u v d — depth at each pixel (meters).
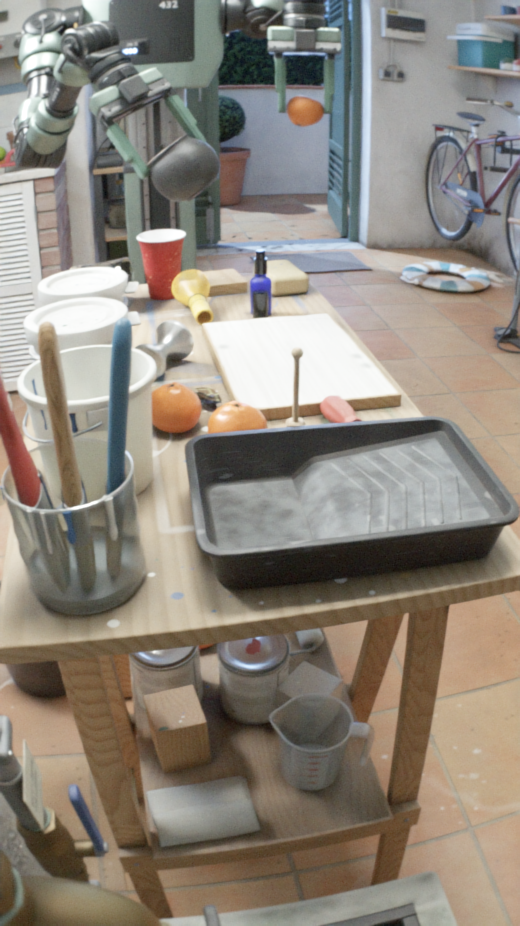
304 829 0.795
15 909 0.130
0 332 2.361
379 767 1.198
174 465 0.704
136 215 1.542
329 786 0.854
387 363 2.722
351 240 4.377
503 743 1.223
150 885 0.827
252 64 5.885
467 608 1.561
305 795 0.843
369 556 0.544
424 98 3.748
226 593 0.546
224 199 5.365
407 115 3.799
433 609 0.713
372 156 3.917
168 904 0.869
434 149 3.793
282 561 0.530
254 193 5.835
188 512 0.637
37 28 1.100
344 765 0.884
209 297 1.145
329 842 0.822
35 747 1.218
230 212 5.176
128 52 1.157
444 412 2.378
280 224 4.801
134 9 1.101
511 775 1.153
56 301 0.805
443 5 3.376
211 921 0.250
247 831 0.779
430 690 0.761
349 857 1.028
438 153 3.971
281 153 5.678
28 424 0.779
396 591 0.546
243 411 0.698
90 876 0.978
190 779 0.864
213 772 0.875
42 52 1.111
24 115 1.103
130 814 0.754
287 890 0.971
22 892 0.136
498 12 3.137
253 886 0.979
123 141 0.896
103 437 0.599
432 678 0.754
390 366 2.698
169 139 1.446
